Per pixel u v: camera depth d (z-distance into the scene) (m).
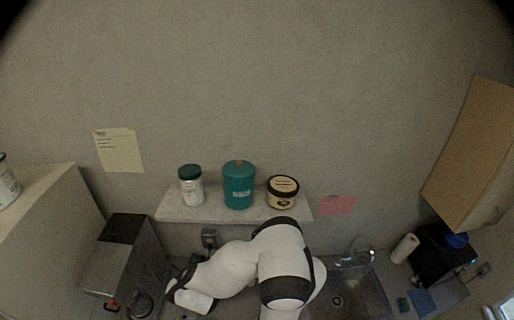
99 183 0.689
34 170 0.462
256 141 0.656
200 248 1.033
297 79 0.525
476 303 0.779
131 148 0.612
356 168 0.762
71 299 0.450
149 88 0.490
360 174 0.784
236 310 0.856
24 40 0.217
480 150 0.493
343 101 0.575
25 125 0.423
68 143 0.541
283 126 0.627
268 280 0.312
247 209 0.648
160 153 0.644
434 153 0.729
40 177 0.432
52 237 0.411
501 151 0.389
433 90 0.527
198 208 0.627
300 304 0.304
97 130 0.539
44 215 0.381
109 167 0.647
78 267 0.528
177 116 0.566
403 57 0.460
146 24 0.360
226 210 0.634
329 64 0.495
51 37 0.269
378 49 0.452
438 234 0.988
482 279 0.785
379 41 0.434
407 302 0.862
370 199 0.893
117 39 0.365
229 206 0.638
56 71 0.354
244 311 0.856
